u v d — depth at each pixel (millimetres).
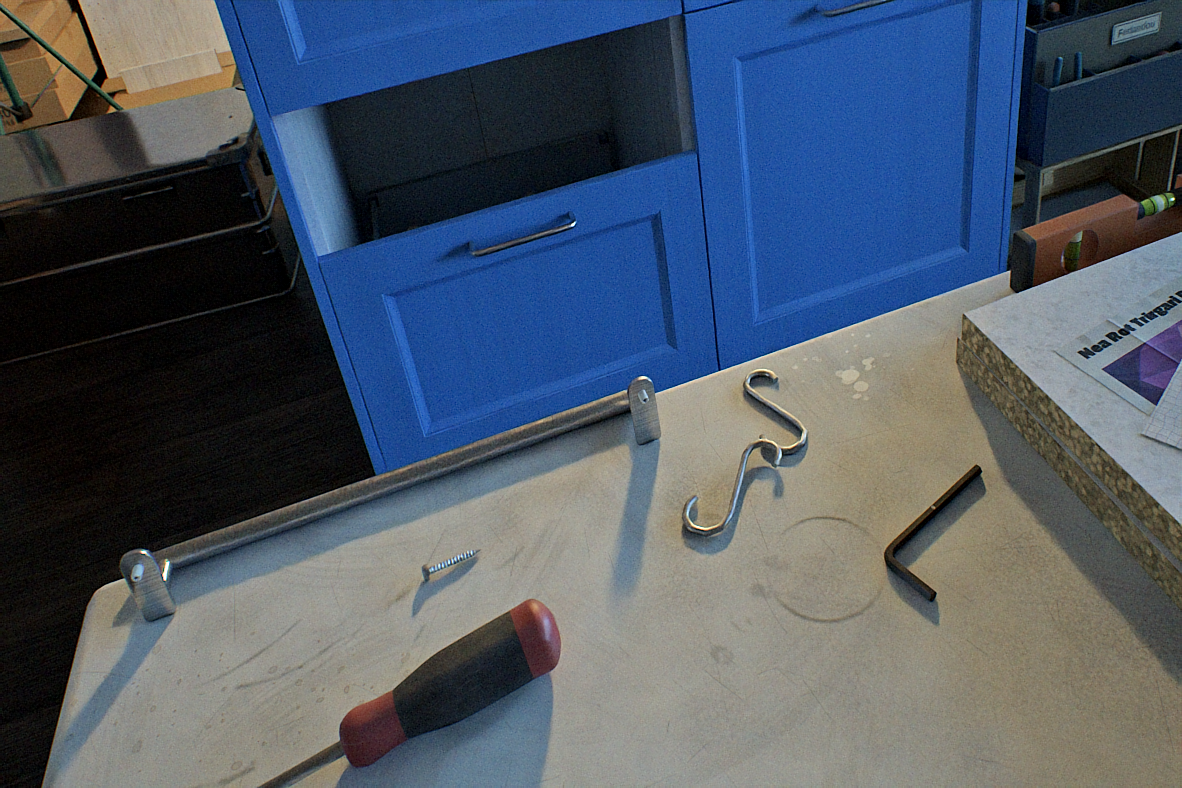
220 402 1956
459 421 1561
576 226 1476
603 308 1569
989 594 457
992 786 385
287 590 510
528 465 565
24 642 1514
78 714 464
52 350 2169
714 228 1565
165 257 2142
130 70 3490
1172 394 495
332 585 509
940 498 501
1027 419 527
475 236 1425
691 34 1404
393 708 419
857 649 441
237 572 525
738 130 1501
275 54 1221
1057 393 507
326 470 1753
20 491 1808
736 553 494
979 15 1565
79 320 2157
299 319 2170
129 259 2116
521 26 1313
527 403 1588
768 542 498
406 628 481
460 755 423
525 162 1947
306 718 447
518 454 574
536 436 573
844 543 491
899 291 1765
